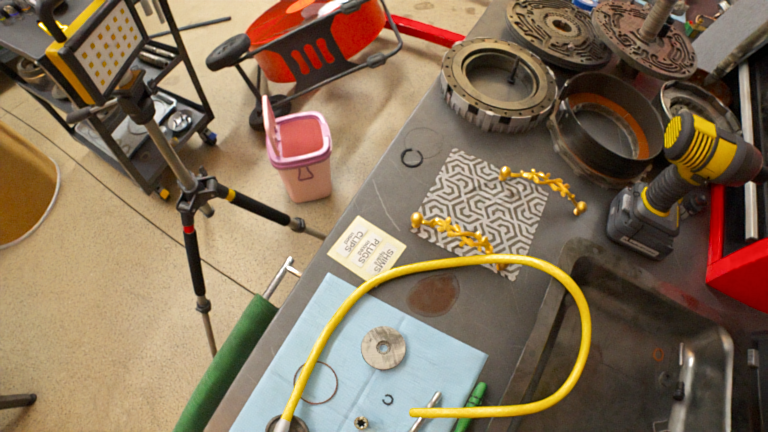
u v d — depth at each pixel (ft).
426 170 1.960
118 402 3.856
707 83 2.033
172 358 4.178
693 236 1.811
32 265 4.622
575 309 1.635
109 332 4.256
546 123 2.125
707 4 3.013
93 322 4.298
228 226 4.991
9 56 6.084
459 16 7.106
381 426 1.425
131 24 1.640
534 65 2.158
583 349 1.393
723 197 1.830
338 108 5.906
